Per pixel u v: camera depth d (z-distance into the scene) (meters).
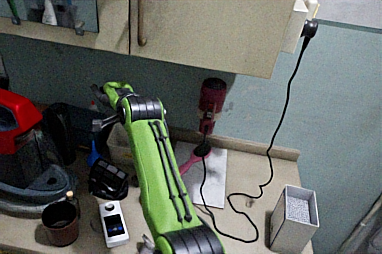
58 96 1.218
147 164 0.510
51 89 1.203
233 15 0.565
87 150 1.102
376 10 0.848
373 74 0.957
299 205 0.890
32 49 1.106
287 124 1.121
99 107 1.218
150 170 0.504
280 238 0.839
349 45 0.916
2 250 0.880
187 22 0.586
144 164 0.513
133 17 0.598
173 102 1.145
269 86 1.040
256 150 1.199
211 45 0.606
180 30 0.598
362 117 1.053
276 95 1.057
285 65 0.986
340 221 1.389
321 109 1.061
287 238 0.832
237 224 0.943
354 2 0.845
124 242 0.842
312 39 0.923
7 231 0.843
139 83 1.119
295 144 1.169
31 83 1.201
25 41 1.091
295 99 1.054
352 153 1.151
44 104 1.243
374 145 1.114
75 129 1.050
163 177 0.497
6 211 0.892
